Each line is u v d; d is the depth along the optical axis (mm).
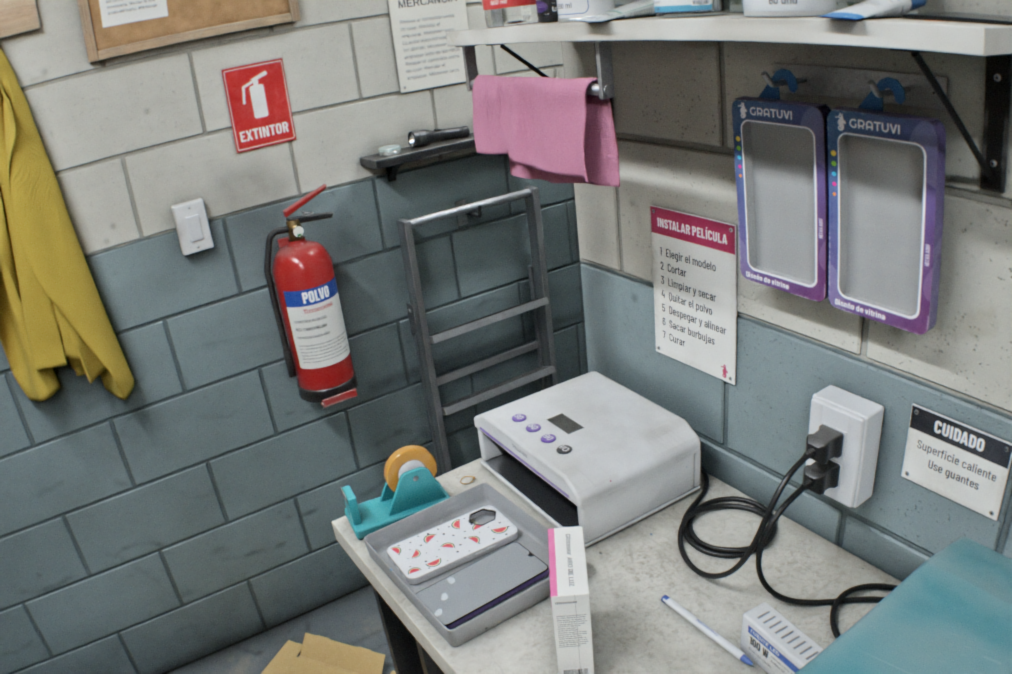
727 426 1027
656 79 924
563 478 945
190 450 1928
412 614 891
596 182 838
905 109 659
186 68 1642
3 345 1556
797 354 878
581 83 776
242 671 2064
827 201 720
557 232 2351
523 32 804
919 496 780
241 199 1811
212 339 1877
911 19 493
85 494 1802
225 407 1948
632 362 1158
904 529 810
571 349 2524
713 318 976
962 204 641
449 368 2289
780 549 914
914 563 809
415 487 1047
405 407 2248
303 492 2152
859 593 823
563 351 2508
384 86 1917
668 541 958
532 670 793
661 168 972
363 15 1826
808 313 844
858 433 782
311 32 1771
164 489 1917
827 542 911
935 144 593
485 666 805
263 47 1722
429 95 1991
